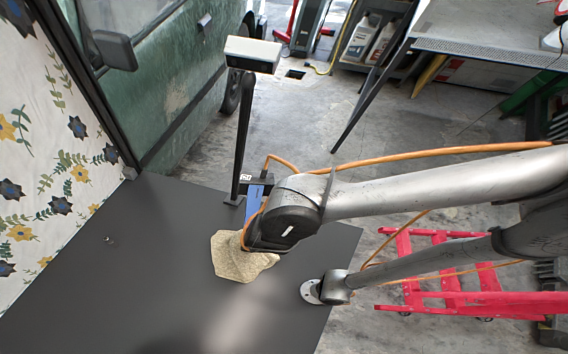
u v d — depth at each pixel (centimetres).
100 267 60.4
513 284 137.2
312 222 18.3
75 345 53.5
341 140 160.9
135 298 57.4
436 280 138.2
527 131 156.3
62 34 36.0
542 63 96.2
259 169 169.0
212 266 60.4
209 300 57.2
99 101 47.2
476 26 100.5
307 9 183.6
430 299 134.0
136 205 67.3
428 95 197.7
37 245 55.0
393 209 16.0
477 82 194.8
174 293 57.8
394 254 144.5
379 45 180.3
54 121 44.3
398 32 155.3
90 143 53.7
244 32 139.8
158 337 54.1
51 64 39.2
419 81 195.3
